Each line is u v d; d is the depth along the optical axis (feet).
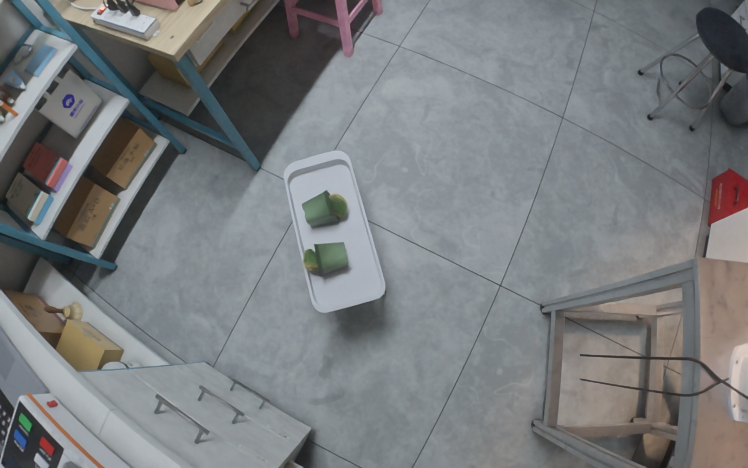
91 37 3.694
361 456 4.013
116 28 2.653
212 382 3.594
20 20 2.720
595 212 4.729
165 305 4.534
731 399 1.604
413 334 4.388
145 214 4.881
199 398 2.960
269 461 2.578
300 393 4.228
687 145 4.988
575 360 4.228
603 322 4.337
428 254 4.640
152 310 4.518
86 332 3.542
